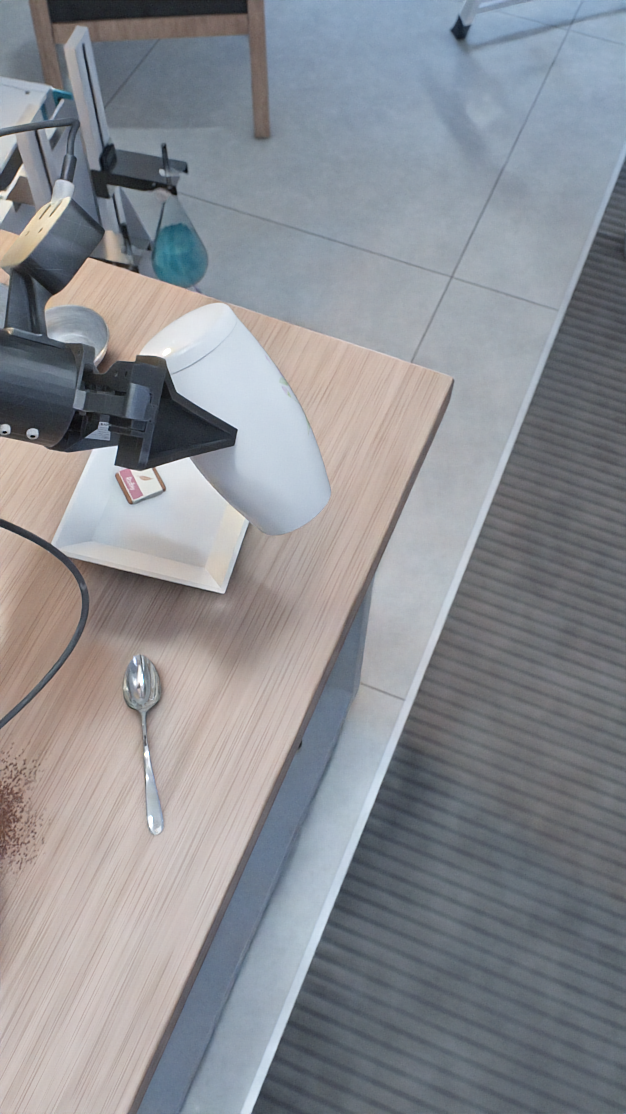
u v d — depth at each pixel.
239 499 0.633
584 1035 1.386
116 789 0.734
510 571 1.735
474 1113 1.338
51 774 0.738
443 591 1.715
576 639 1.676
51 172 1.463
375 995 1.407
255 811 0.728
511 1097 1.348
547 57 2.413
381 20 2.472
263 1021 1.389
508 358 1.962
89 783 0.736
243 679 0.777
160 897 0.698
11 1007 0.662
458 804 1.540
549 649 1.666
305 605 0.808
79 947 0.681
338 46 2.419
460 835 1.517
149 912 0.693
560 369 1.951
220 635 0.794
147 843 0.716
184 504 0.847
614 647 1.670
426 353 1.965
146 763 0.724
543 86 2.361
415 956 1.433
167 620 0.800
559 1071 1.364
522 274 2.070
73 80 1.490
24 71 2.357
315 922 1.454
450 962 1.430
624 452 1.859
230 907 1.342
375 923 1.454
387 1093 1.348
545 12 2.500
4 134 0.543
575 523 1.784
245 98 2.321
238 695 0.770
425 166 2.221
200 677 0.777
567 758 1.577
